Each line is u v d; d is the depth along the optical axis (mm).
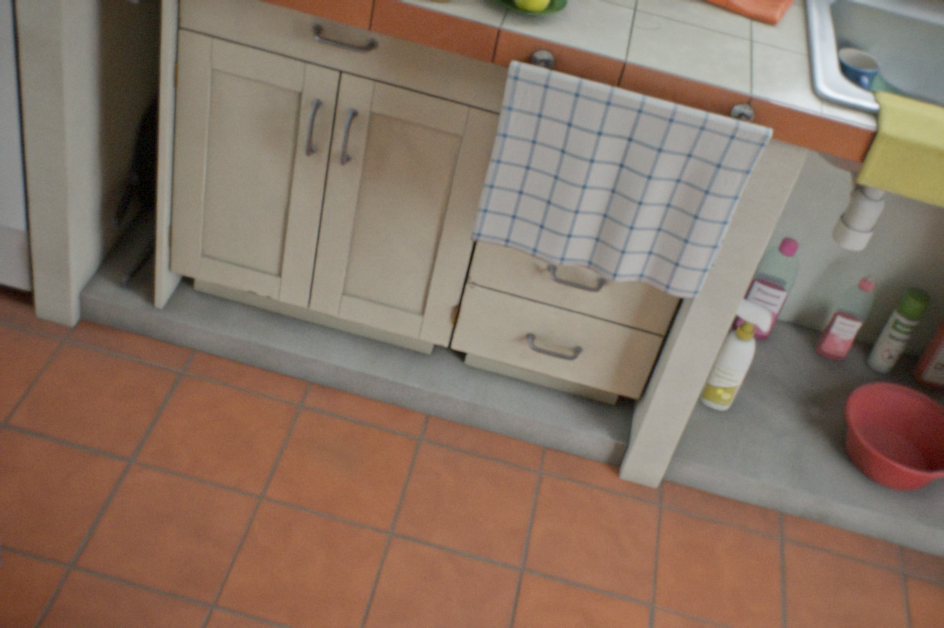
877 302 2697
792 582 2248
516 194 1914
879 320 2726
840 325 2622
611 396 2413
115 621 1906
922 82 2212
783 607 2199
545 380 2419
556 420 2359
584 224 1919
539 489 2304
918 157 1785
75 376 2293
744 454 2390
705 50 1875
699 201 1847
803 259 2662
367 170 2122
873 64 2134
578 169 1848
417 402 2382
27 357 2306
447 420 2398
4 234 2284
